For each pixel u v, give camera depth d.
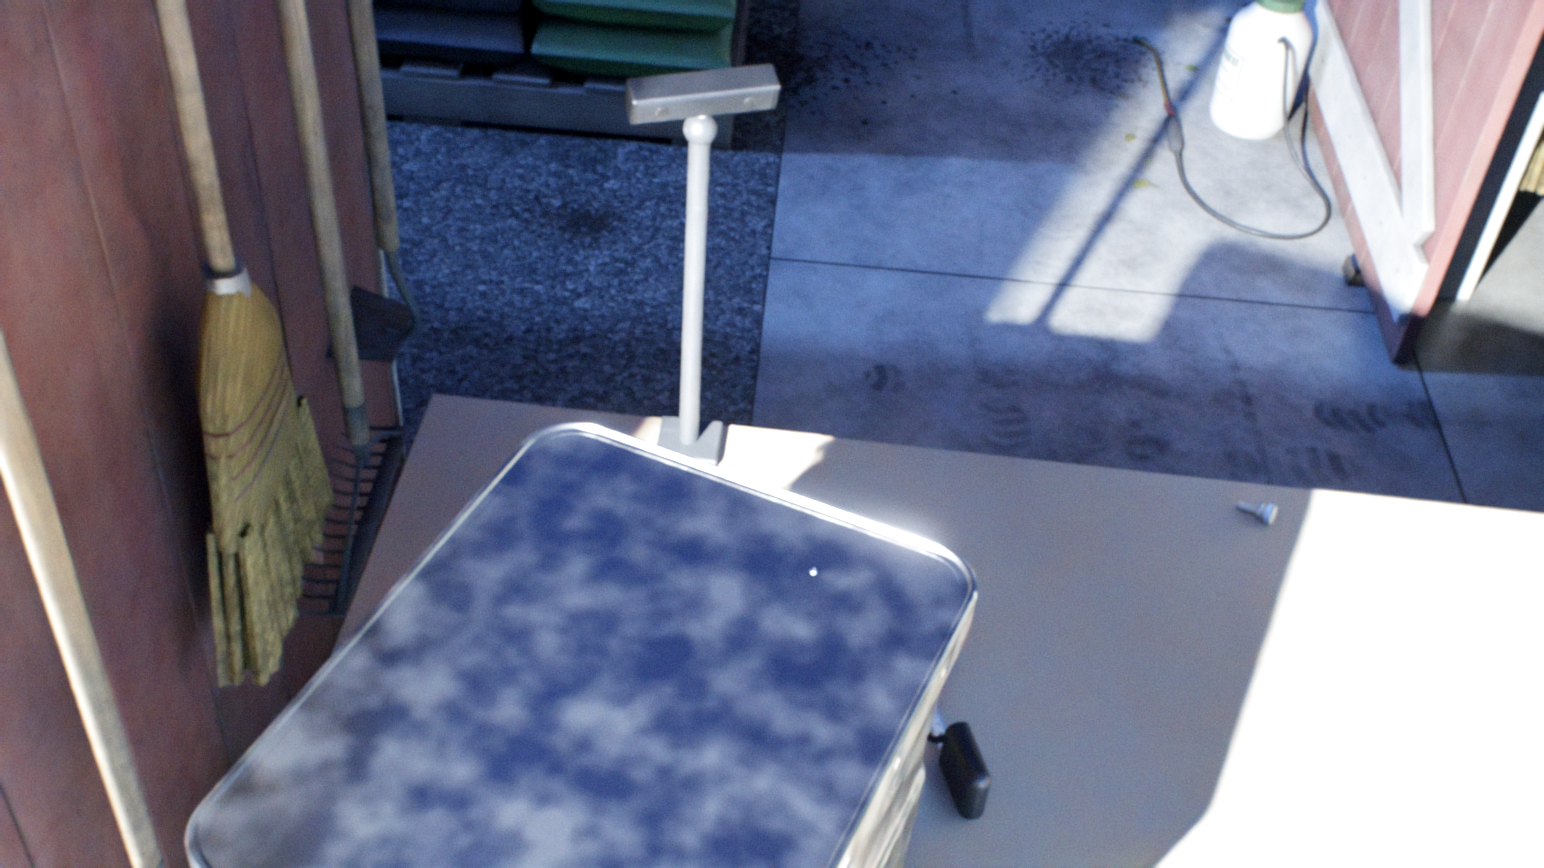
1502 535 1.636
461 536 1.045
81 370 1.465
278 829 0.879
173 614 1.746
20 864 1.432
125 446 1.578
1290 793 1.385
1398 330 3.074
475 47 3.362
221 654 1.759
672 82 1.361
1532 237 3.474
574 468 1.098
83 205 1.439
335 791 0.899
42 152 1.354
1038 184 3.482
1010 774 1.377
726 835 0.897
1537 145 3.132
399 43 3.375
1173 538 1.598
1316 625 1.528
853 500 1.604
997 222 3.367
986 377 3.000
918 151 3.541
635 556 1.044
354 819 0.887
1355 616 1.540
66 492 1.457
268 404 1.688
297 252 2.062
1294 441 2.934
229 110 1.778
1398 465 2.907
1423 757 1.423
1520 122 3.024
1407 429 2.981
